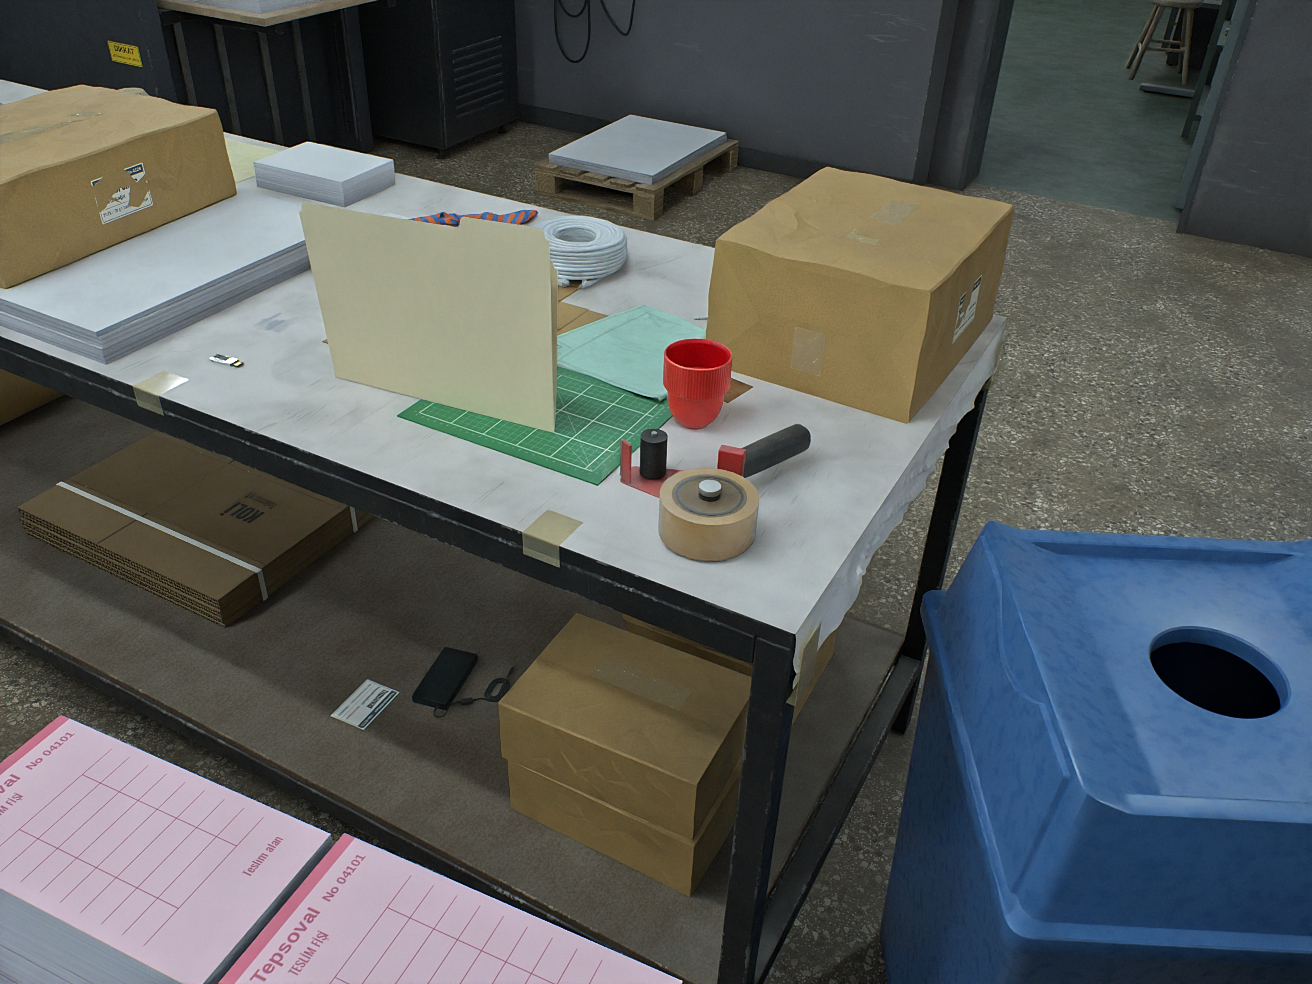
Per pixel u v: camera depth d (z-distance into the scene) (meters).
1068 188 4.950
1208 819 0.985
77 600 2.104
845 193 1.588
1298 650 1.201
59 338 1.503
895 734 2.180
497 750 1.827
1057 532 1.336
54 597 2.109
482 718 1.886
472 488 1.267
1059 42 7.442
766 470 1.318
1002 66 6.825
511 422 1.386
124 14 3.863
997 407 3.279
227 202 1.859
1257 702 1.507
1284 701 1.148
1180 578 1.299
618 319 1.636
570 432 1.371
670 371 1.336
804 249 1.410
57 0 3.995
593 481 1.282
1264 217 4.352
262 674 1.956
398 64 4.826
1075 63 6.952
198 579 2.059
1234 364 3.561
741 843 1.284
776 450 1.281
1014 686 1.146
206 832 0.437
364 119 4.942
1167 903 1.028
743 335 1.483
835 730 1.888
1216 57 6.023
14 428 2.604
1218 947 1.028
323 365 1.499
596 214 4.496
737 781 1.645
